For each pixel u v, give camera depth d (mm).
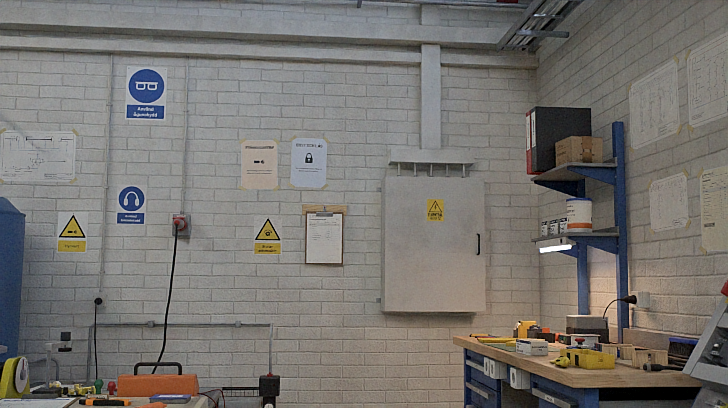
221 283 4369
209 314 4343
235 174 4446
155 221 4367
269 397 3912
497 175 4618
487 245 4564
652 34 3185
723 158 2642
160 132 4425
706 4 2770
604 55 3676
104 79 4423
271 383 3901
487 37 4570
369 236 4492
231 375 4319
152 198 4379
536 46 4421
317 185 4490
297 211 4462
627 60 3420
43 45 4337
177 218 4207
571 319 3245
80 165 4355
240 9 4557
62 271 4281
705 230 2747
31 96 4367
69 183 4338
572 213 3398
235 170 4448
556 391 2461
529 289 4562
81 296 4277
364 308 4443
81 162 4358
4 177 4301
